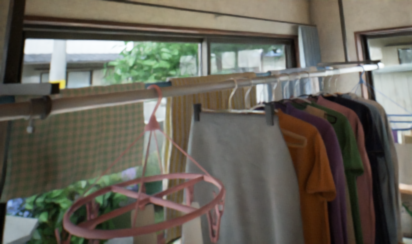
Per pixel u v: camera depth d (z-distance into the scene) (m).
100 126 1.025
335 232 0.963
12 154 0.837
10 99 0.864
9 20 0.745
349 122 1.175
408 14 2.380
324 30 2.738
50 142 0.923
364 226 1.145
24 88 0.652
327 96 1.489
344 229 0.970
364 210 1.156
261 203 0.889
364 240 1.133
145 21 1.510
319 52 2.627
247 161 0.924
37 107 0.584
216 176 0.989
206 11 1.725
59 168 0.909
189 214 0.635
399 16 2.414
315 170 0.961
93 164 0.986
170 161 1.195
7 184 0.855
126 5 1.448
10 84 0.695
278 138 0.885
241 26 2.060
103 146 1.027
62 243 0.652
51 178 0.899
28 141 0.870
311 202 0.969
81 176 0.962
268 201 0.885
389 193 1.347
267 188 0.891
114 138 1.045
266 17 2.300
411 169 1.533
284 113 1.063
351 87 2.530
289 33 2.507
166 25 1.600
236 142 0.958
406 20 2.381
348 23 2.629
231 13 2.007
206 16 1.830
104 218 0.651
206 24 1.819
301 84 2.043
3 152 1.009
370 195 1.160
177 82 1.285
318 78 2.547
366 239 1.133
